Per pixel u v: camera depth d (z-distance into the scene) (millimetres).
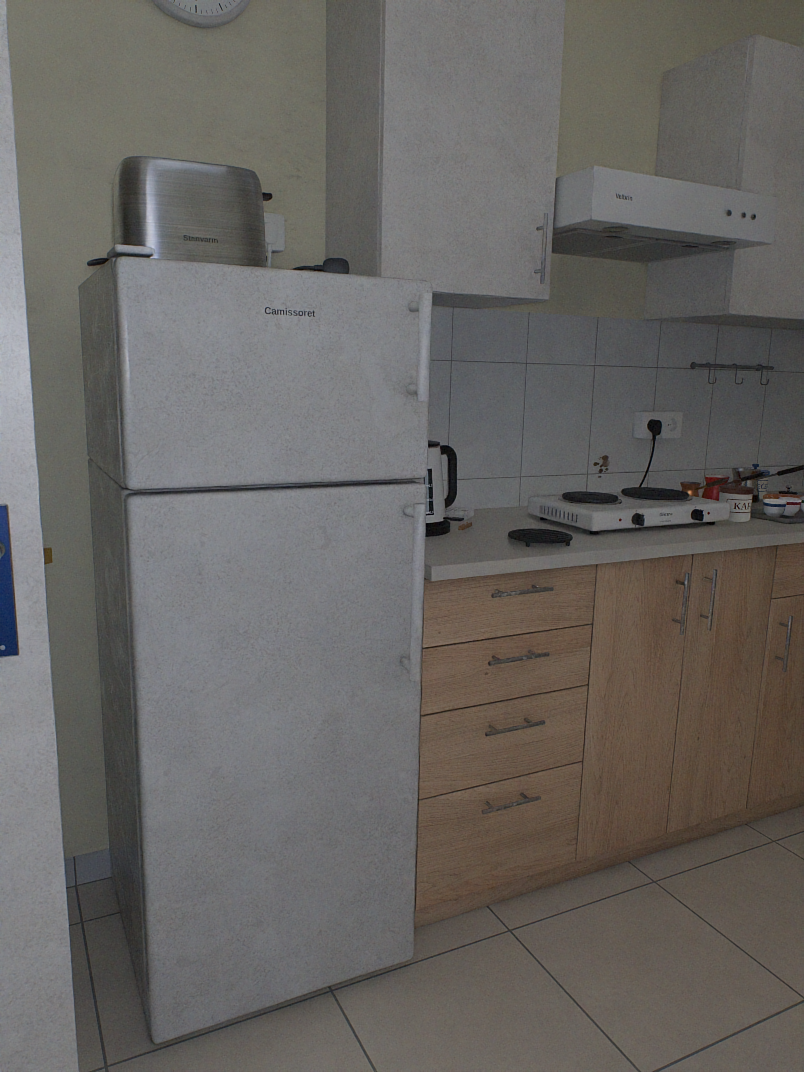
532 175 1872
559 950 1851
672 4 2344
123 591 1425
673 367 2598
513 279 1902
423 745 1745
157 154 1813
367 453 1477
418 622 1523
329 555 1481
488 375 2297
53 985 1220
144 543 1328
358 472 1476
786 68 2151
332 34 1890
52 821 1173
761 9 2492
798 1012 1685
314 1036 1595
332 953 1653
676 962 1822
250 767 1491
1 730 1119
